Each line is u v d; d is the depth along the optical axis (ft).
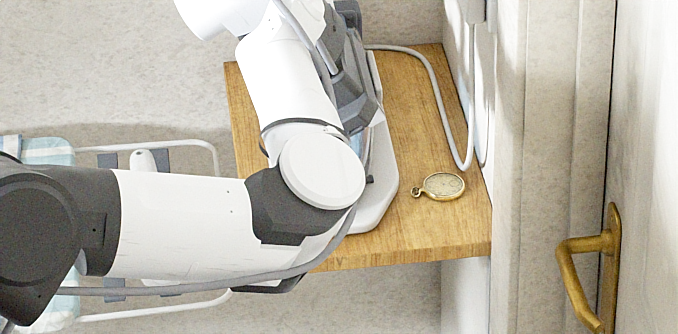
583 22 6.175
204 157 8.267
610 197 6.503
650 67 5.884
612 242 6.443
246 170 7.409
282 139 5.921
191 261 5.541
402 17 7.996
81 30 7.847
